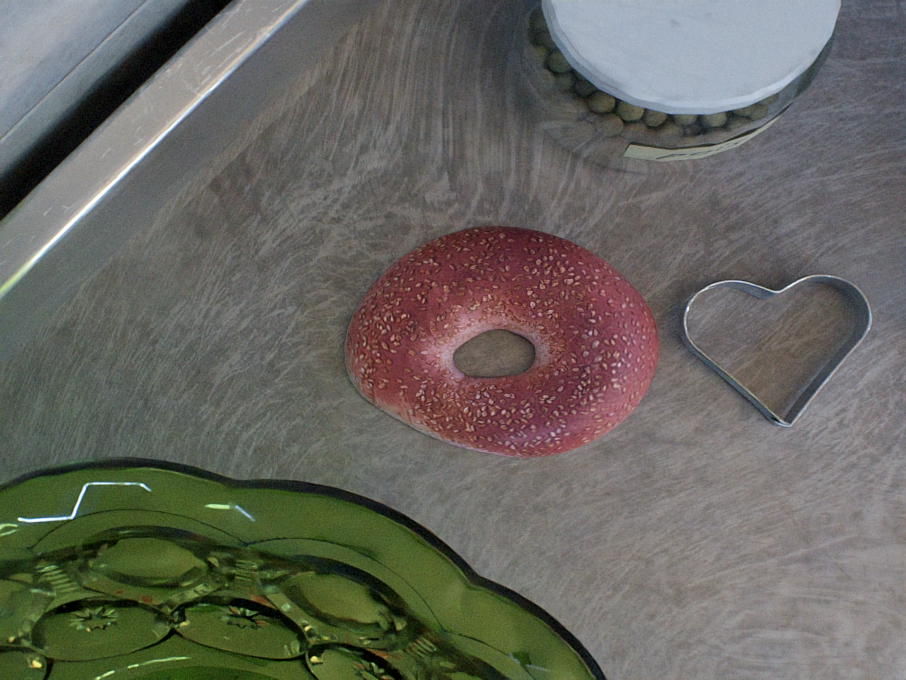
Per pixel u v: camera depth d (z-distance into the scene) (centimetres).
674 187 70.8
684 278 70.6
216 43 61.9
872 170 70.8
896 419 70.5
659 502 70.3
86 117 65.2
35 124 61.1
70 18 55.1
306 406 70.4
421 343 68.4
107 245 68.2
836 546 70.3
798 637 70.2
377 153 70.8
